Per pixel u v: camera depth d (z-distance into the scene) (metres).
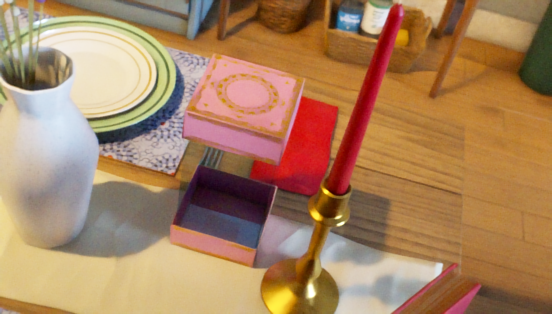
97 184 0.873
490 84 2.450
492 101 2.382
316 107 1.042
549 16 2.322
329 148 0.987
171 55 1.070
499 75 2.497
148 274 0.796
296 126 1.007
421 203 0.951
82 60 1.012
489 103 2.371
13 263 0.775
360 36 2.287
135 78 0.994
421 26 2.397
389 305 0.824
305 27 2.492
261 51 2.350
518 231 1.980
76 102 0.950
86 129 0.719
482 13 2.560
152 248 0.822
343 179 0.663
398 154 1.011
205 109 0.685
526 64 2.463
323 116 1.031
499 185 2.099
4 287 0.753
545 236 1.985
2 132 0.684
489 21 2.571
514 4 2.522
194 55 1.079
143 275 0.794
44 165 0.686
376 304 0.822
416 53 2.309
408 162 1.002
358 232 0.895
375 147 1.012
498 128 2.286
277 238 0.864
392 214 0.927
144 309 0.764
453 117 2.286
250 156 0.699
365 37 2.288
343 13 2.401
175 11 2.233
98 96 0.966
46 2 2.330
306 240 0.870
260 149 0.690
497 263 1.884
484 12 2.556
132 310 0.760
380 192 0.951
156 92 0.980
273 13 2.387
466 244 1.912
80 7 2.343
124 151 0.916
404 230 0.911
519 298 1.815
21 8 1.085
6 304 0.741
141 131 0.947
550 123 2.355
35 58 0.653
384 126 1.048
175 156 0.926
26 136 0.674
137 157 0.913
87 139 0.719
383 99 2.287
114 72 1.006
